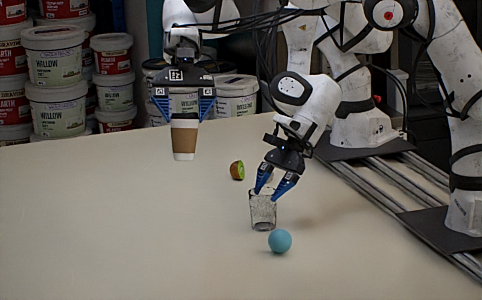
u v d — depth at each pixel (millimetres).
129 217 3336
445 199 3358
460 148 2979
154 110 5324
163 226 3259
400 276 2871
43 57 5733
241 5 5185
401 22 2796
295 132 3183
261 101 5107
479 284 2804
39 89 5778
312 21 3285
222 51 5580
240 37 5278
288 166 3165
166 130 4127
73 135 5881
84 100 5907
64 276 2962
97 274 2965
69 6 6039
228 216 3309
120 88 5893
